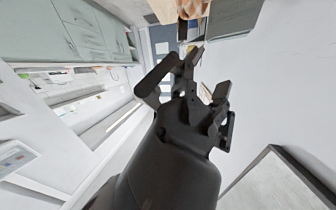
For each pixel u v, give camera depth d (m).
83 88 1.433
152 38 2.005
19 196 0.615
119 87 2.224
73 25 0.886
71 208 0.862
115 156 1.344
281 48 0.181
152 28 1.903
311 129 0.133
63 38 0.819
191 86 0.069
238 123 0.310
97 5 1.156
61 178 0.827
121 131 1.601
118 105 2.221
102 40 1.195
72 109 1.211
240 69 0.314
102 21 1.182
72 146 0.898
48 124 0.731
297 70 0.153
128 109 2.186
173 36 1.885
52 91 1.099
